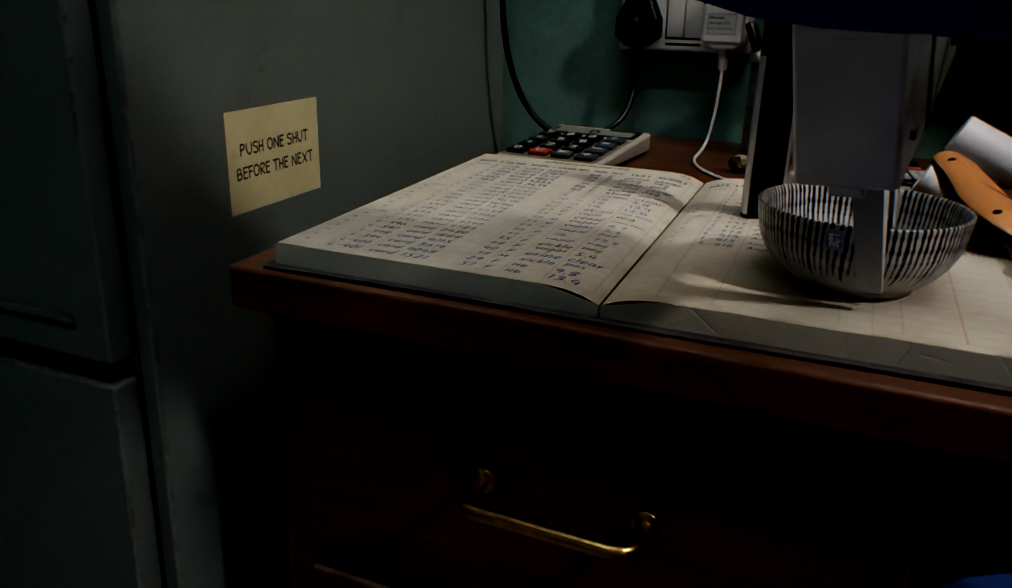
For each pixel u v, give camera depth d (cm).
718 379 41.8
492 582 53.9
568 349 44.7
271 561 74.1
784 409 40.9
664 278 47.2
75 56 50.5
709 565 47.1
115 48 51.1
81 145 51.9
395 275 49.3
